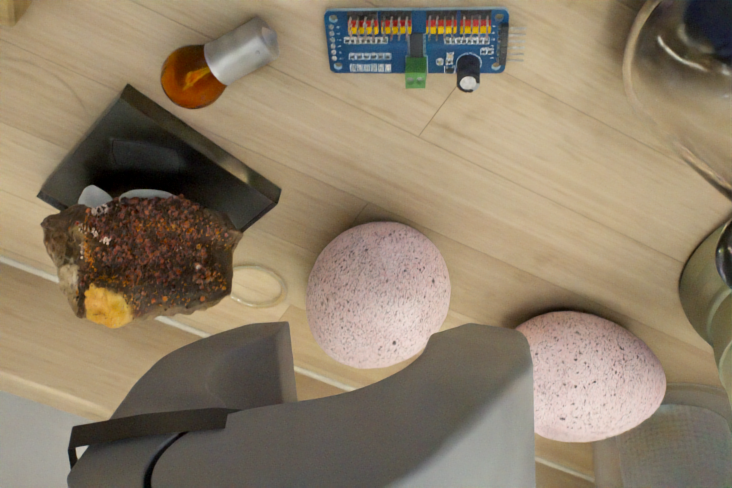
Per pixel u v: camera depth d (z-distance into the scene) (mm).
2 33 299
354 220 351
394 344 316
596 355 340
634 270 354
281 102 308
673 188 318
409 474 134
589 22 269
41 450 371
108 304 308
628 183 318
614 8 265
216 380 186
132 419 157
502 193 330
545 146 309
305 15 279
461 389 163
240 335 217
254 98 308
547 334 348
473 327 219
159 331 414
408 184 332
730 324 313
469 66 275
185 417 158
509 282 369
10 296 388
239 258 378
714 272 327
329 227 356
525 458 178
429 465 138
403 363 425
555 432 348
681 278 354
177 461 144
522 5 267
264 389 212
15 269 398
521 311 383
